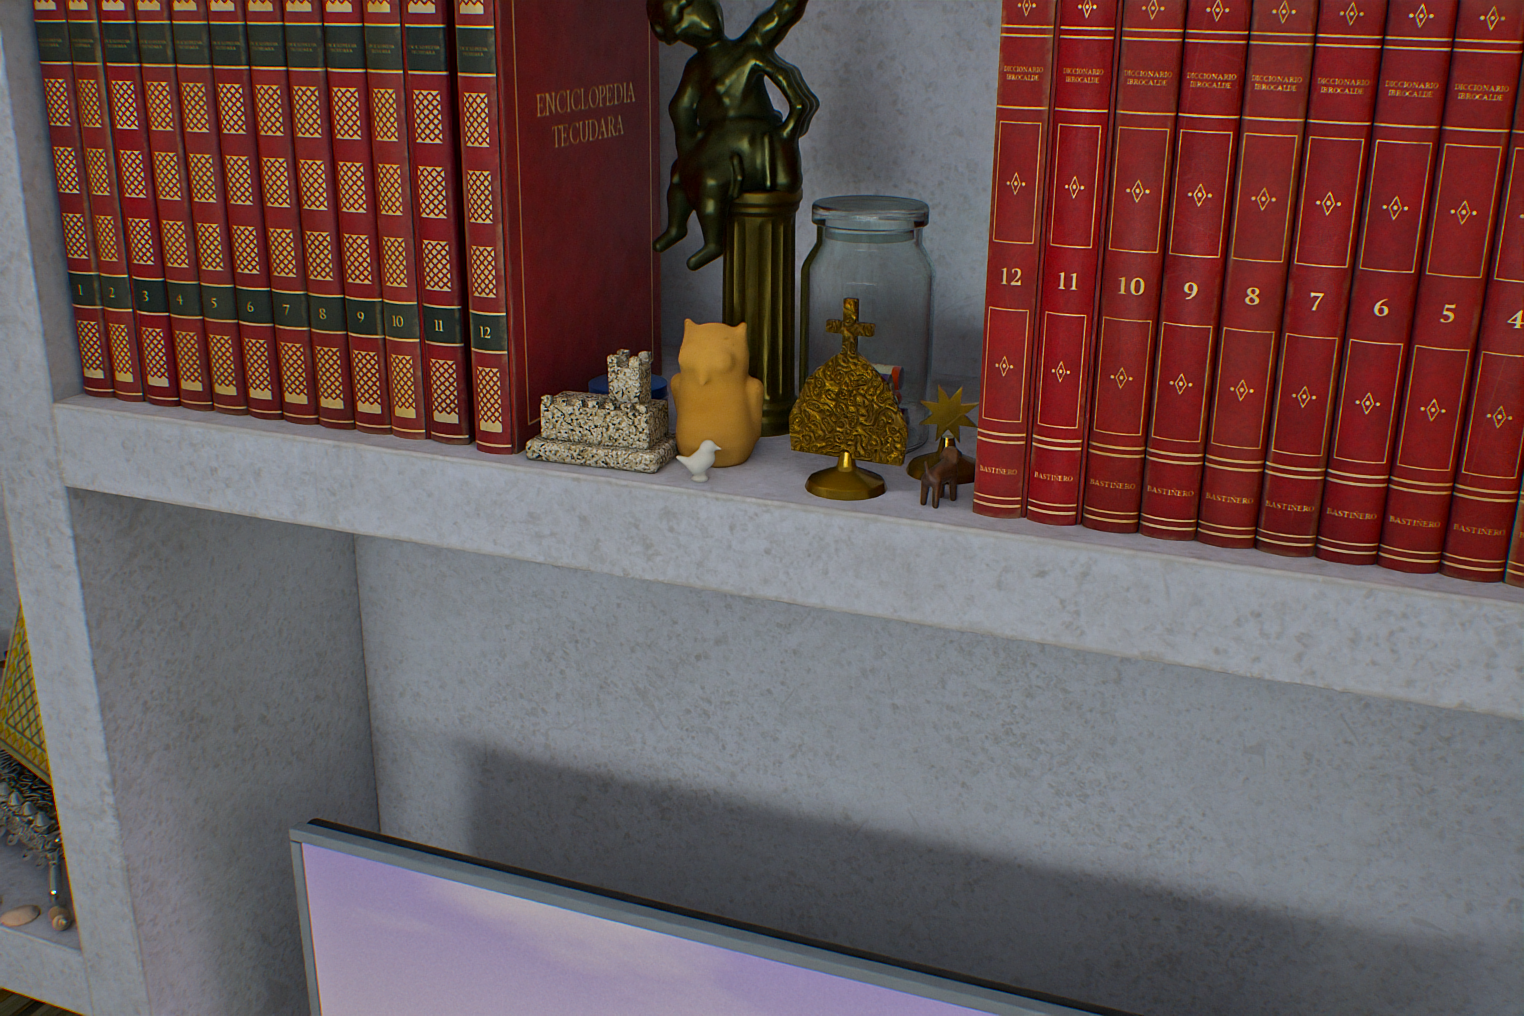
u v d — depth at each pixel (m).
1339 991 1.159
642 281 1.055
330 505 0.962
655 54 1.025
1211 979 1.197
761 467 0.903
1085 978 1.239
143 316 1.000
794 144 0.914
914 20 1.049
